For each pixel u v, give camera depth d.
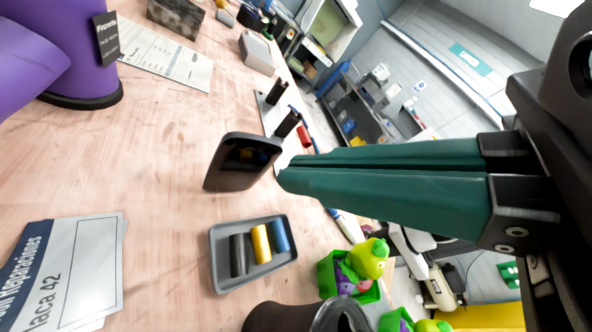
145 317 0.103
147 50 0.229
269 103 0.395
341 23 2.765
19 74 0.081
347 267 0.213
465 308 1.845
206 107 0.259
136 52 0.212
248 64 0.437
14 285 0.073
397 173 0.053
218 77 0.323
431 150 0.051
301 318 0.099
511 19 1.520
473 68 2.031
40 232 0.085
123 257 0.112
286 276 0.202
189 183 0.181
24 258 0.078
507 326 1.330
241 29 0.573
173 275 0.129
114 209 0.122
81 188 0.112
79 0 0.088
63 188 0.103
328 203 0.074
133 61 0.202
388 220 0.057
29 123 0.104
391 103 2.907
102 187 0.123
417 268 0.425
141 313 0.102
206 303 0.134
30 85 0.085
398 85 2.823
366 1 2.627
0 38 0.078
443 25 2.307
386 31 3.034
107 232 0.111
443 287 1.903
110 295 0.095
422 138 2.045
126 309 0.098
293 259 0.214
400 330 0.224
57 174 0.104
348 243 0.326
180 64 0.266
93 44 0.109
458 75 2.150
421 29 2.555
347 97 3.363
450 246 0.430
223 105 0.290
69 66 0.106
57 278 0.082
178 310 0.119
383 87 3.037
